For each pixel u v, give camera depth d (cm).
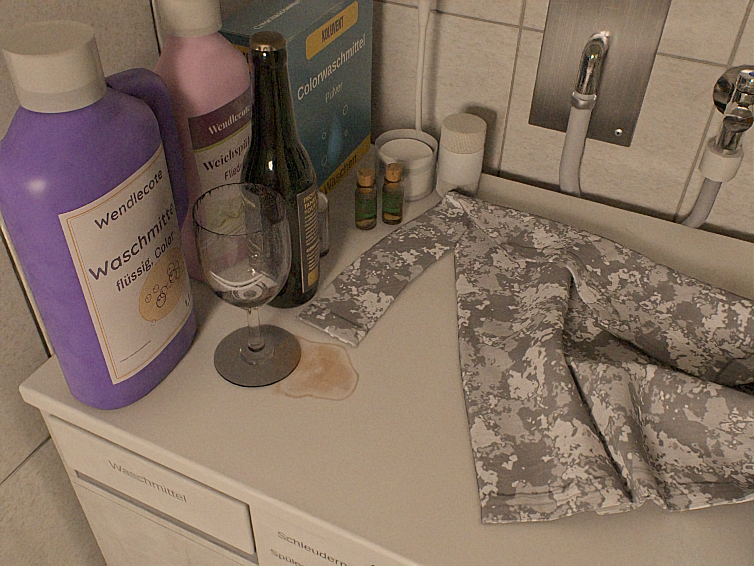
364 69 75.9
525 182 83.9
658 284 64.3
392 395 56.0
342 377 57.3
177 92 53.2
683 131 72.6
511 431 53.0
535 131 79.6
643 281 64.9
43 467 65.0
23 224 42.9
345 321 61.3
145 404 54.9
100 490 64.0
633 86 71.5
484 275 66.4
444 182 75.2
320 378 57.2
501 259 68.2
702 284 63.2
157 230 50.0
